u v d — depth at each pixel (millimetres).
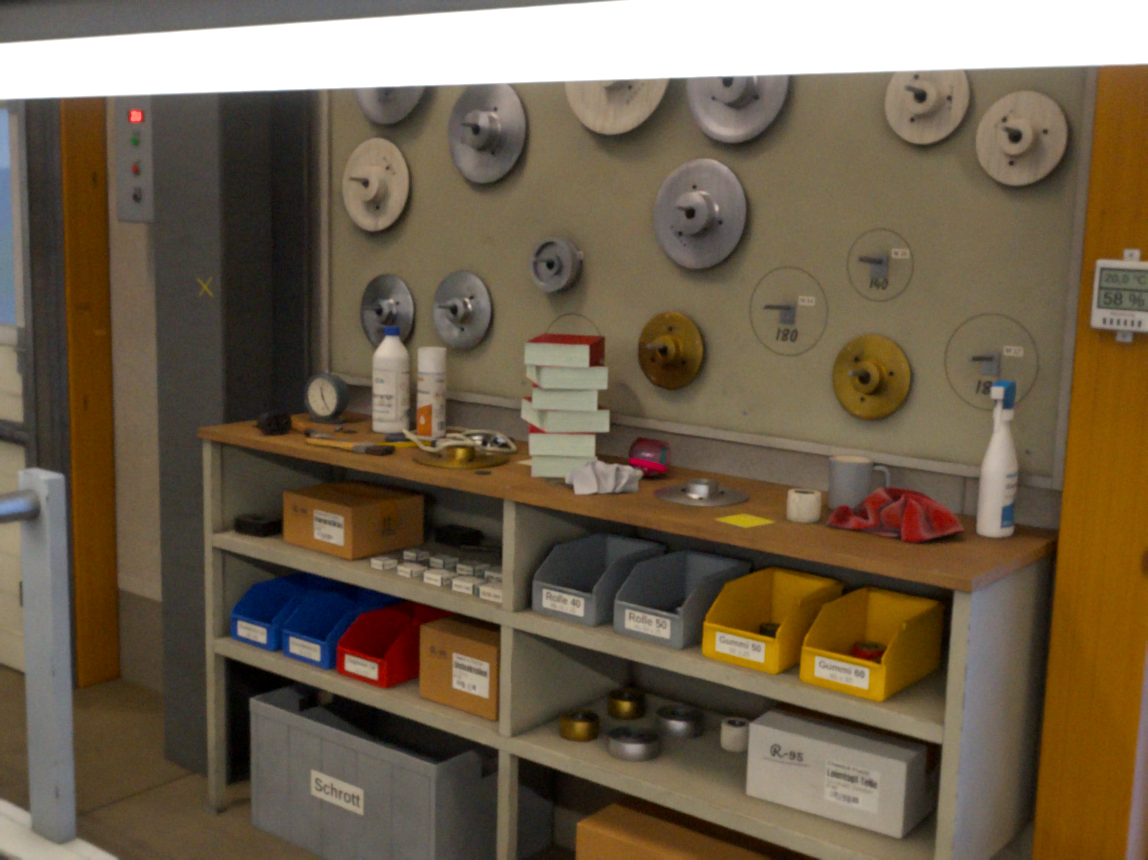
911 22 530
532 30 638
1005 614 2382
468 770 3106
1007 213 2511
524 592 2844
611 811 2871
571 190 3096
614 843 2762
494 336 3279
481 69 672
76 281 4142
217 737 3473
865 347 2700
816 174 2731
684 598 2885
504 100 3170
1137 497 2326
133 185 3917
